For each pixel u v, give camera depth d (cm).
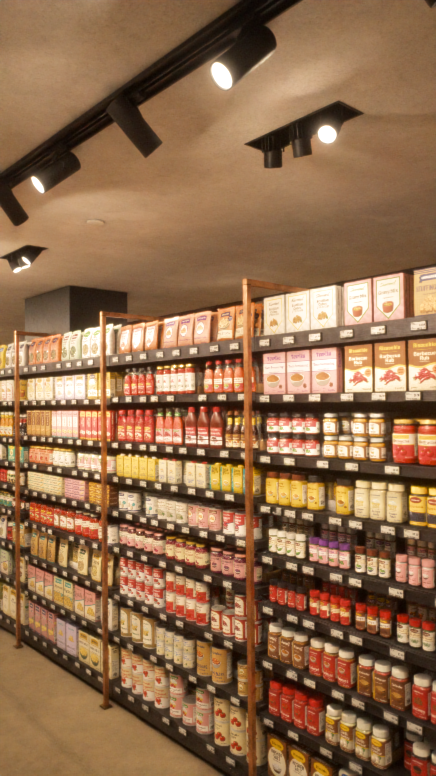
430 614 236.6
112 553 407.7
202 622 326.3
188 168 241.3
